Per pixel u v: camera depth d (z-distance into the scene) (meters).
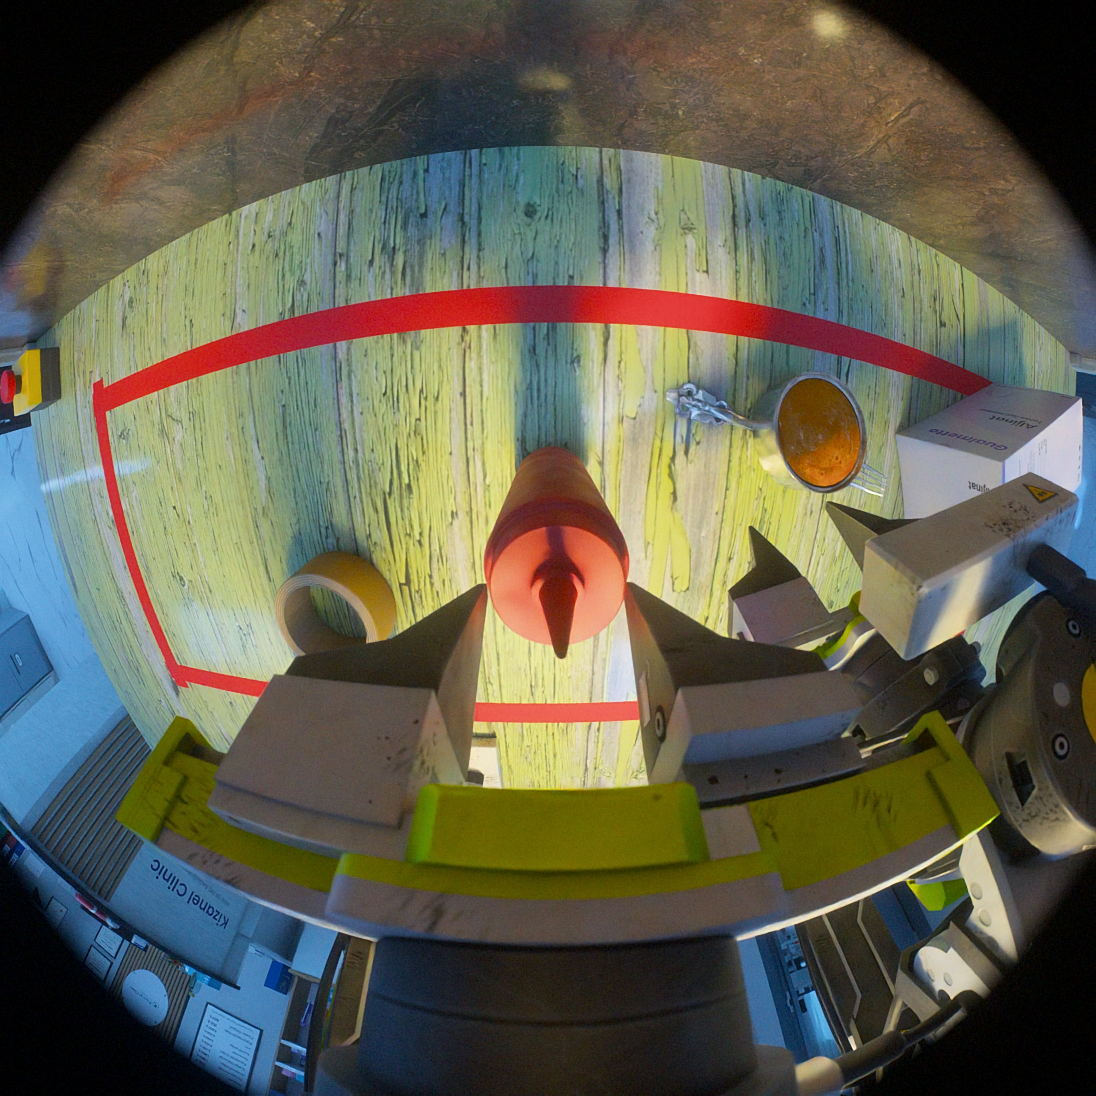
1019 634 0.055
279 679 0.070
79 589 0.323
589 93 0.133
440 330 0.247
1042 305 0.160
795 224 0.209
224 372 0.246
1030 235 0.089
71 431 0.244
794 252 0.219
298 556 0.308
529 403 0.267
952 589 0.064
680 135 0.167
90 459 0.260
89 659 1.220
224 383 0.249
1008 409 0.192
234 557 0.307
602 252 0.227
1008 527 0.061
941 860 0.063
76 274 0.140
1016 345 0.218
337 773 0.053
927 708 0.096
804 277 0.226
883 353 0.244
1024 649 0.053
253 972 1.339
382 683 0.074
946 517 0.077
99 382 0.230
